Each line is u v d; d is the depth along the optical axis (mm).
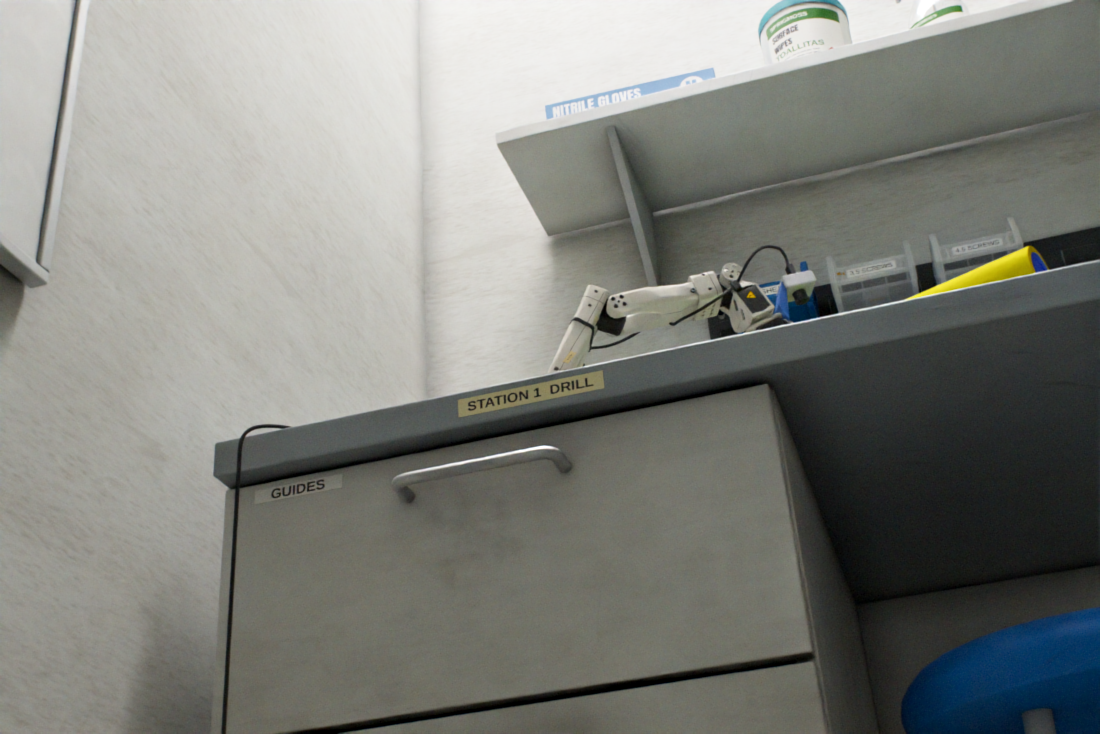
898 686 1595
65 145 1197
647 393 1176
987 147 1968
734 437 1147
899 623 1629
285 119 1743
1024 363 1172
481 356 2051
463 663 1122
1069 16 1770
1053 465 1353
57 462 1123
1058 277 1107
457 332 2085
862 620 1644
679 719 1048
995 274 1172
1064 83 1882
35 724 1027
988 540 1510
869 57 1813
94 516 1157
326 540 1215
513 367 2025
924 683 1063
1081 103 1920
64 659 1077
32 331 1128
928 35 1788
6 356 1087
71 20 1261
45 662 1053
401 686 1128
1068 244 1853
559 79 2269
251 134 1632
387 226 2034
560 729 1071
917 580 1602
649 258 1959
